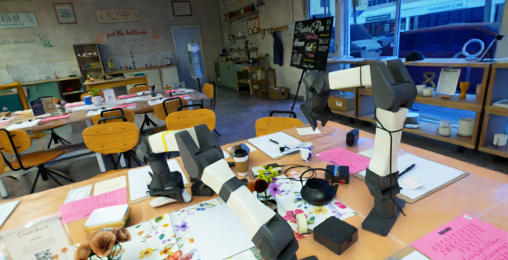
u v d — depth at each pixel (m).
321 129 1.631
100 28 7.853
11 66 7.195
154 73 8.240
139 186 1.142
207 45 9.314
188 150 0.655
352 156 1.226
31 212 1.037
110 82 5.774
